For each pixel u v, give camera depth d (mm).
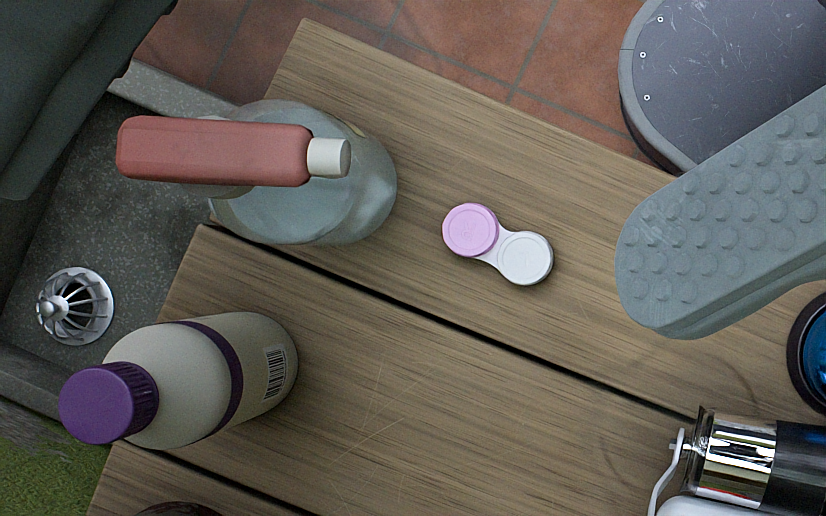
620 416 571
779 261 120
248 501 529
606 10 1420
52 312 1149
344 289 544
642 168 577
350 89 547
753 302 128
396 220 550
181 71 1304
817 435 549
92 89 64
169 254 1246
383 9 1360
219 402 429
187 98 1152
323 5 1344
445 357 553
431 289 552
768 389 587
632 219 138
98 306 1222
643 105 1179
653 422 574
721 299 126
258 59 1325
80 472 1039
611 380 570
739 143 129
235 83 1318
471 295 556
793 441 542
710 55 1196
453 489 552
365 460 543
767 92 1208
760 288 125
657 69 1184
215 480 528
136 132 337
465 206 545
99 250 1228
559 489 563
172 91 1148
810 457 537
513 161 563
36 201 1187
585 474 566
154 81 1144
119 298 1231
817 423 592
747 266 123
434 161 555
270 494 532
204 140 342
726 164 130
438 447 551
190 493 523
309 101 542
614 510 569
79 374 367
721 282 125
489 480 556
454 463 552
